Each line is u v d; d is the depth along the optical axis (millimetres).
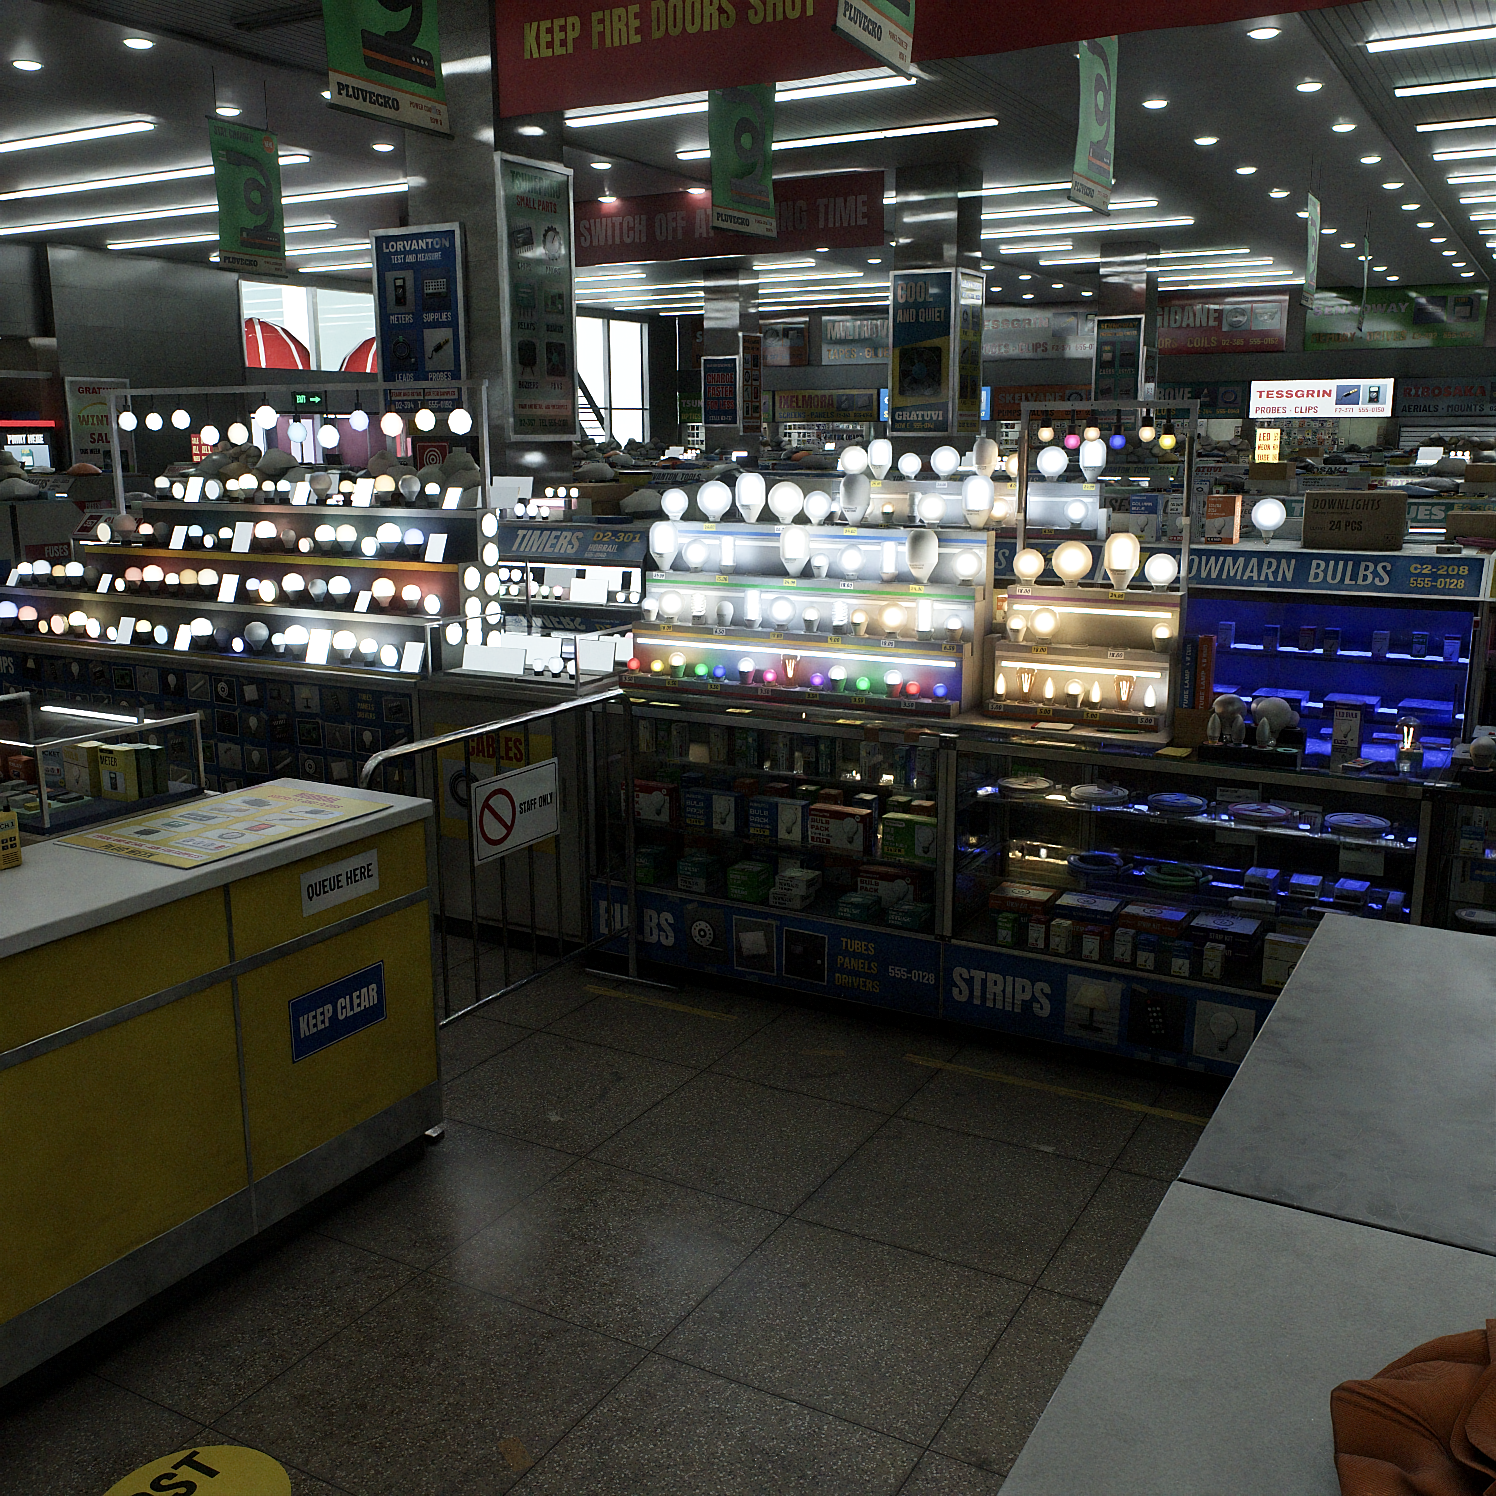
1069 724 4315
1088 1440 623
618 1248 3353
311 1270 3270
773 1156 3775
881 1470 2633
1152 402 4299
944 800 4327
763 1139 3866
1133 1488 595
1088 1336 695
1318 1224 791
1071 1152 3789
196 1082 3046
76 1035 2778
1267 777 3856
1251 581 5247
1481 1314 710
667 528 5021
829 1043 4471
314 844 3242
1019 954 4302
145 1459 2670
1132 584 5433
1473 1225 790
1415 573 5016
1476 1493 523
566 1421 2767
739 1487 2592
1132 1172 3685
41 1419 2779
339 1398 2836
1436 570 4992
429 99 6905
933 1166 3720
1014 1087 4165
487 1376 2900
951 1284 3205
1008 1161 3744
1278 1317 709
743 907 4749
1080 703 4413
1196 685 4077
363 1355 2968
